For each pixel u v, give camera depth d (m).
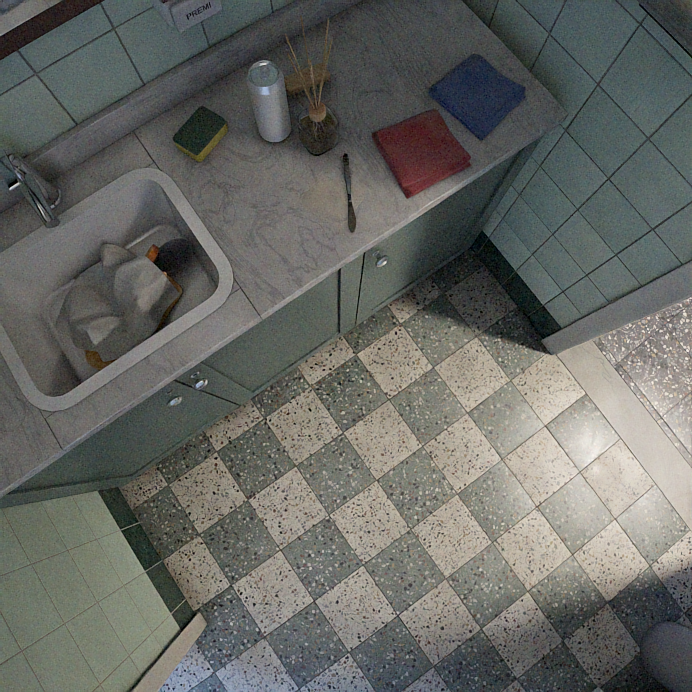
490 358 1.728
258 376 1.417
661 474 1.647
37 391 0.841
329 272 0.905
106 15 0.741
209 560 1.583
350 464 1.650
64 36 0.726
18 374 0.847
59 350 0.986
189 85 0.941
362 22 1.010
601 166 1.044
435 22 1.011
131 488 1.628
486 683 1.510
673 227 0.973
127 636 1.157
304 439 1.666
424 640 1.537
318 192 0.926
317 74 0.942
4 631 0.839
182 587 1.565
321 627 1.543
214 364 1.050
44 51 0.726
